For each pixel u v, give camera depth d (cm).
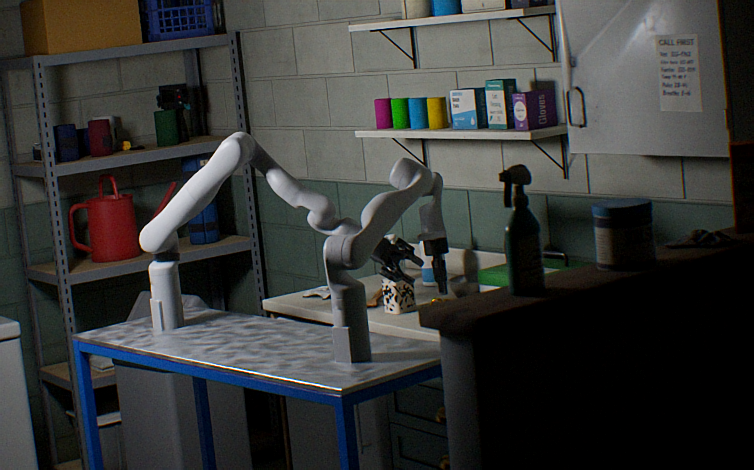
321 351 402.0
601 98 398.9
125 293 625.6
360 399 361.7
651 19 378.1
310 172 575.9
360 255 382.3
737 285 312.5
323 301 479.9
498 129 448.3
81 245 589.7
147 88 630.5
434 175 445.4
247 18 602.0
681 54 370.4
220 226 645.9
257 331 438.4
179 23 598.0
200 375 407.3
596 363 290.8
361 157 544.0
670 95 375.8
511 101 444.9
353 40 538.2
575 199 445.5
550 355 284.3
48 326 607.7
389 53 519.9
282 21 579.0
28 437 536.4
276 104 591.4
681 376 303.7
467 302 284.4
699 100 367.0
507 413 278.9
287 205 594.3
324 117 562.1
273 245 608.3
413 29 505.7
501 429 278.8
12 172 596.3
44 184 606.9
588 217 441.4
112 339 449.9
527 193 465.5
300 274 592.7
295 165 584.9
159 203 633.4
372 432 451.1
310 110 570.1
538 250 284.7
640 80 384.8
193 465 544.7
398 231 529.7
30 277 595.6
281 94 587.0
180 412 541.1
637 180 420.9
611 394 293.7
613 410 293.5
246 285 633.6
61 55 566.5
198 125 641.9
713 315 308.6
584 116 405.8
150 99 630.8
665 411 301.5
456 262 498.7
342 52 545.4
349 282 385.8
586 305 282.9
